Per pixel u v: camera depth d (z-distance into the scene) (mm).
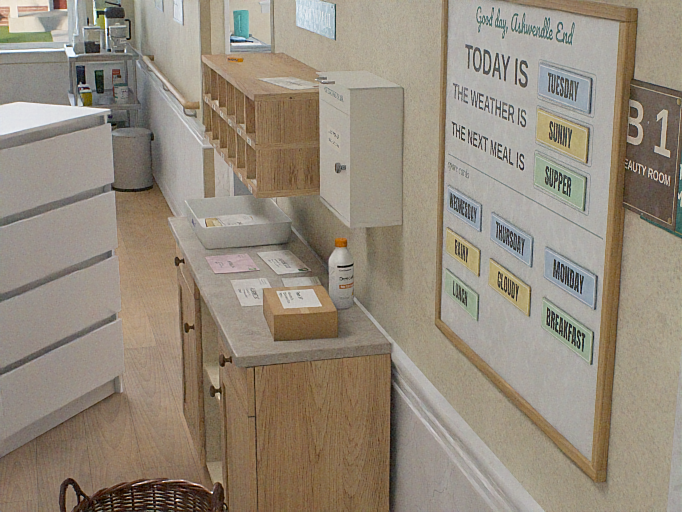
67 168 4231
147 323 5543
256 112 3071
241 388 2902
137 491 3129
